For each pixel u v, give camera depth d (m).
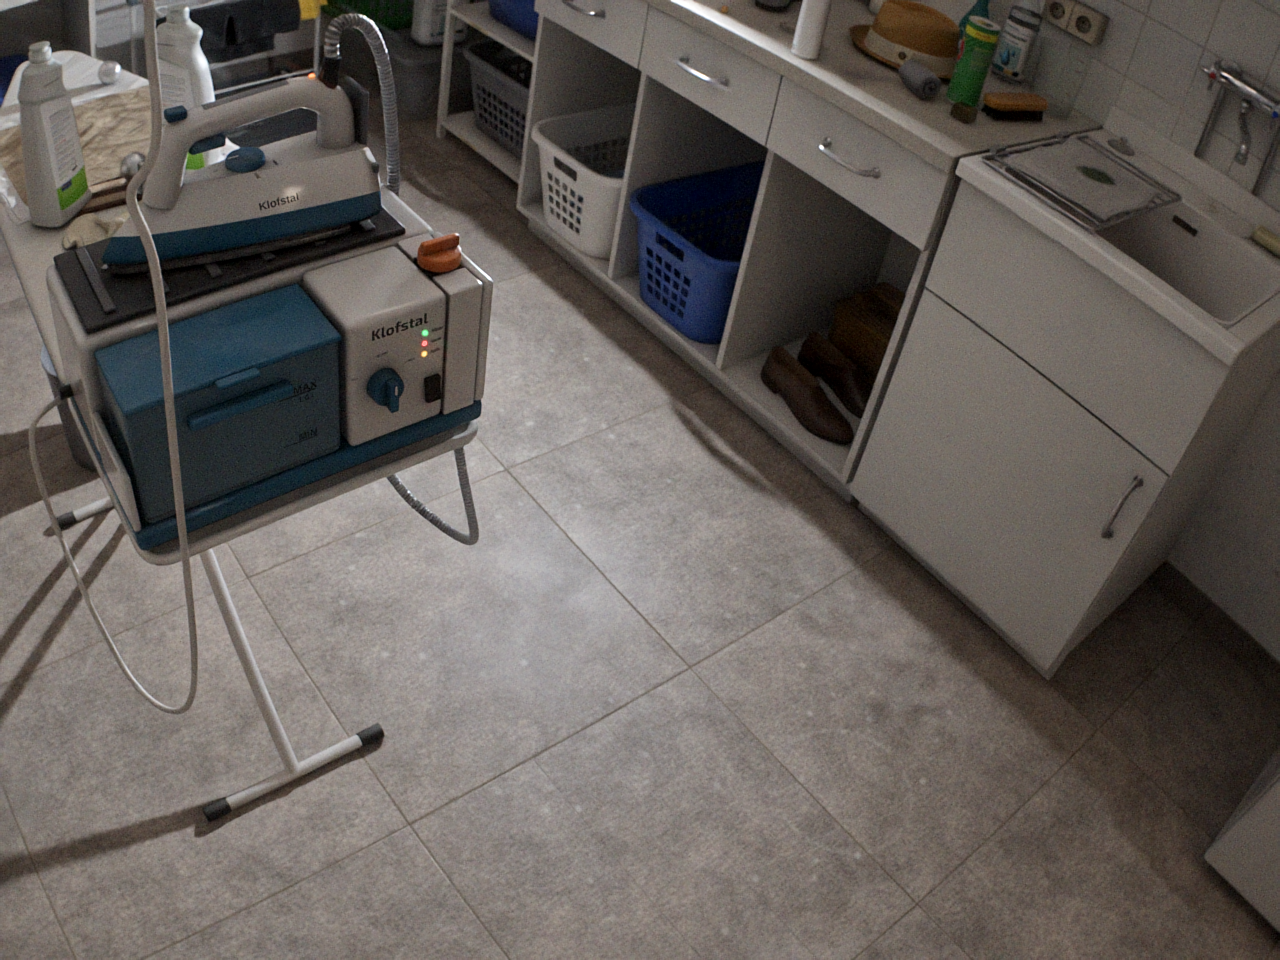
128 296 0.877
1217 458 1.972
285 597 1.974
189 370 0.842
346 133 0.957
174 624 1.878
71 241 1.207
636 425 2.496
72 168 1.217
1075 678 2.132
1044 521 1.915
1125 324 1.635
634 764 1.840
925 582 2.273
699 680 1.995
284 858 1.590
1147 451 1.681
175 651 1.835
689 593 2.149
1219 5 1.744
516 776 1.784
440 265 0.972
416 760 1.773
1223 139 1.863
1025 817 1.861
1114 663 2.178
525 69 3.407
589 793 1.783
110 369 0.827
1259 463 2.052
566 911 1.615
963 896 1.724
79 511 1.997
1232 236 1.801
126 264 0.890
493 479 2.295
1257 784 1.839
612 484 2.342
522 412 2.467
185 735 1.715
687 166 2.655
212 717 1.753
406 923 1.551
